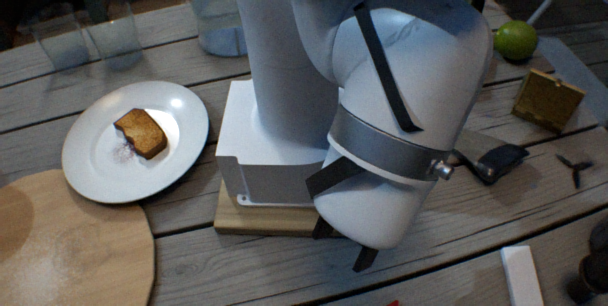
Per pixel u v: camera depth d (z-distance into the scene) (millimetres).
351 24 245
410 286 416
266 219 450
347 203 267
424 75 222
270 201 454
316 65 279
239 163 403
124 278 416
